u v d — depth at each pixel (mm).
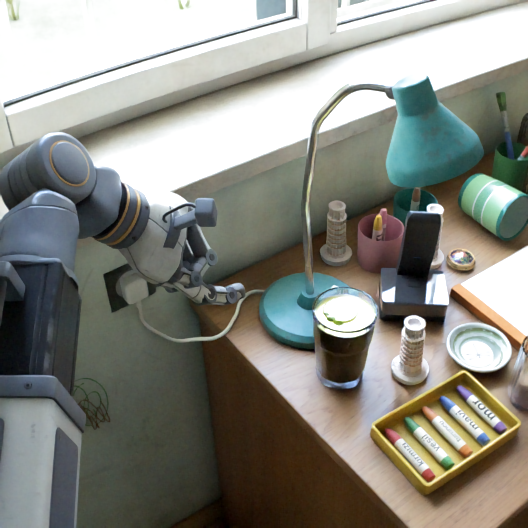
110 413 1141
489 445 831
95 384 1081
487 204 1152
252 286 1106
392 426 886
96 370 1066
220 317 1053
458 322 1034
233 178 979
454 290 1063
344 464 858
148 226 628
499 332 983
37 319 473
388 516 812
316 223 1196
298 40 1166
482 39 1325
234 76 1156
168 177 949
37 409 432
